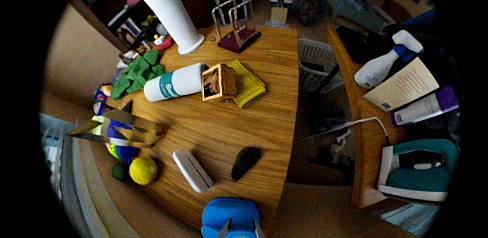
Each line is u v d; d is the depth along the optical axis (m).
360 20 1.106
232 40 0.309
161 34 1.039
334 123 0.894
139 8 0.599
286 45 0.301
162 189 0.192
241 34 0.317
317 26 1.472
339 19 1.373
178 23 0.235
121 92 0.290
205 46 0.341
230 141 0.222
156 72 0.318
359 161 0.206
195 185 0.145
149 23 0.738
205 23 1.516
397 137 0.174
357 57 0.265
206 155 0.216
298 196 0.535
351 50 0.286
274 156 0.204
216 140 0.226
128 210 0.105
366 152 0.189
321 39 1.332
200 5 1.204
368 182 0.159
